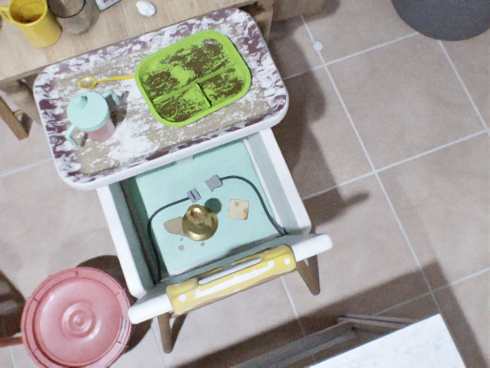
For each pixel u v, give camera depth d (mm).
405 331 952
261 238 1204
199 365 1656
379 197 1808
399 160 1845
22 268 1728
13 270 1726
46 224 1767
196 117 1021
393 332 956
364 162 1841
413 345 946
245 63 1084
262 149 1118
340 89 1913
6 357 1654
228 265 879
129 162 1014
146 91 1053
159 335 1678
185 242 1186
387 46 1962
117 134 1036
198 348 1670
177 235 1190
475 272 1746
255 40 1085
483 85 1925
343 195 1808
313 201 1801
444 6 1751
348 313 1705
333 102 1899
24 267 1729
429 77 1931
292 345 1462
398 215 1793
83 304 1469
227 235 1191
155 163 1004
